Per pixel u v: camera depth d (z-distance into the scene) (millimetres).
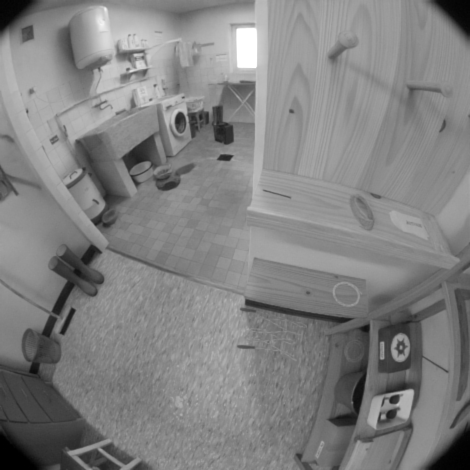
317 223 220
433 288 275
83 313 1018
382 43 88
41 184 760
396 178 236
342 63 142
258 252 593
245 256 1333
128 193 1821
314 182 300
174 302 1119
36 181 716
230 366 857
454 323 161
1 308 435
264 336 964
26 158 566
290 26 123
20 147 493
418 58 70
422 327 435
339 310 475
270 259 606
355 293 503
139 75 1733
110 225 1605
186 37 2019
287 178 308
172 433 559
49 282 915
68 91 939
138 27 1168
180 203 1745
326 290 523
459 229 227
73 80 918
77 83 984
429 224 221
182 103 2151
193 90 2984
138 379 773
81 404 552
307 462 335
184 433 568
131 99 1824
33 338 667
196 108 2747
